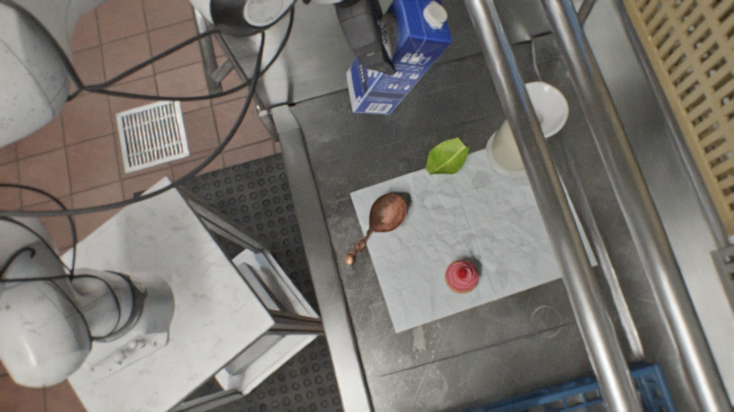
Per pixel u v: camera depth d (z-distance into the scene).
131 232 1.096
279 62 0.990
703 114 0.432
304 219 1.088
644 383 0.971
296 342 1.752
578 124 1.102
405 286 1.063
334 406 1.842
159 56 0.490
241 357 1.651
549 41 1.147
